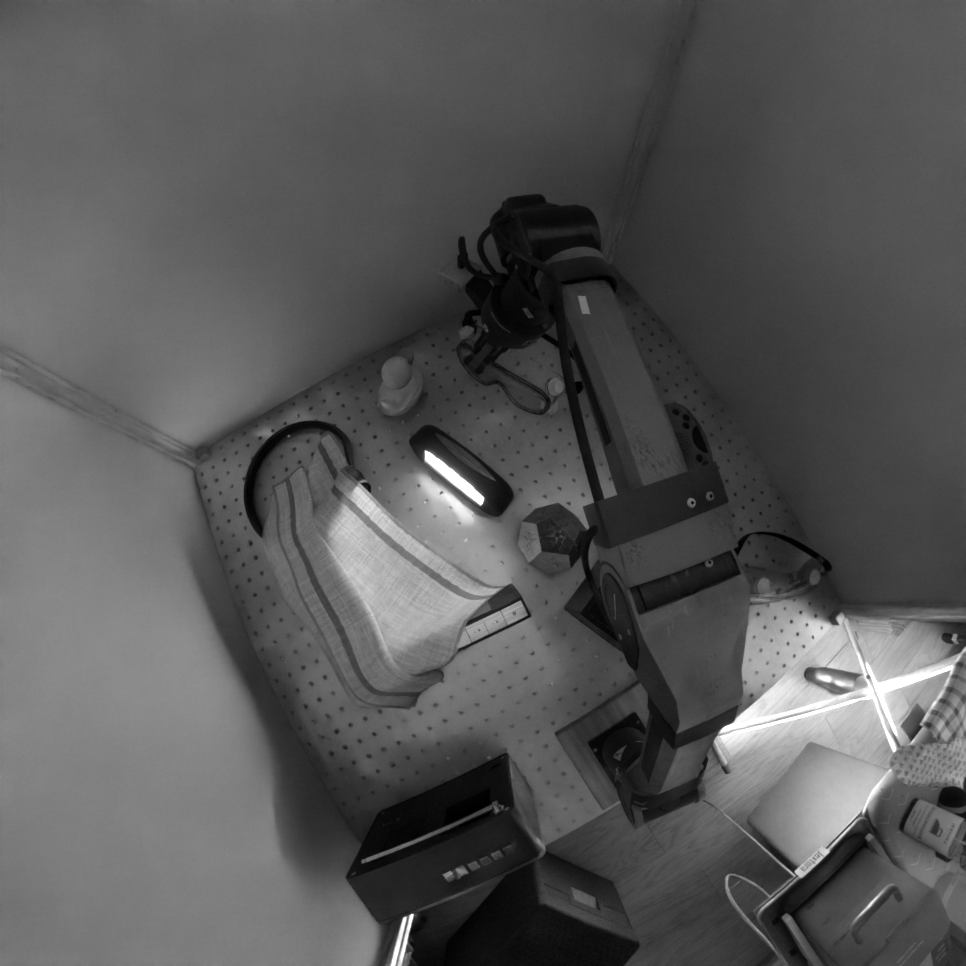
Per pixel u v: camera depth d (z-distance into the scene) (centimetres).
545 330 39.5
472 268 37.9
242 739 35.9
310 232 36.1
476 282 40.4
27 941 8.5
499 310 38.1
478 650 50.1
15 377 24.5
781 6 19.9
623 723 45.9
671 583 21.8
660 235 53.5
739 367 53.7
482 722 47.5
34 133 13.8
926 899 25.8
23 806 12.6
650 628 20.7
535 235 24.9
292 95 22.7
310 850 33.1
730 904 100.8
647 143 42.9
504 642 50.5
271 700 45.6
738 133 32.4
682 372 62.3
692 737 21.8
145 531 38.2
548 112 35.3
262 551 52.7
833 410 41.3
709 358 58.9
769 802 109.3
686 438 52.9
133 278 27.7
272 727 42.2
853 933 27.3
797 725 122.2
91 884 13.2
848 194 26.4
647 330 64.4
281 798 35.2
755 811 110.6
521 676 49.3
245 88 20.2
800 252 34.9
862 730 120.0
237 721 37.0
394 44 22.6
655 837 111.3
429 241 46.5
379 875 29.0
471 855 30.0
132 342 33.1
